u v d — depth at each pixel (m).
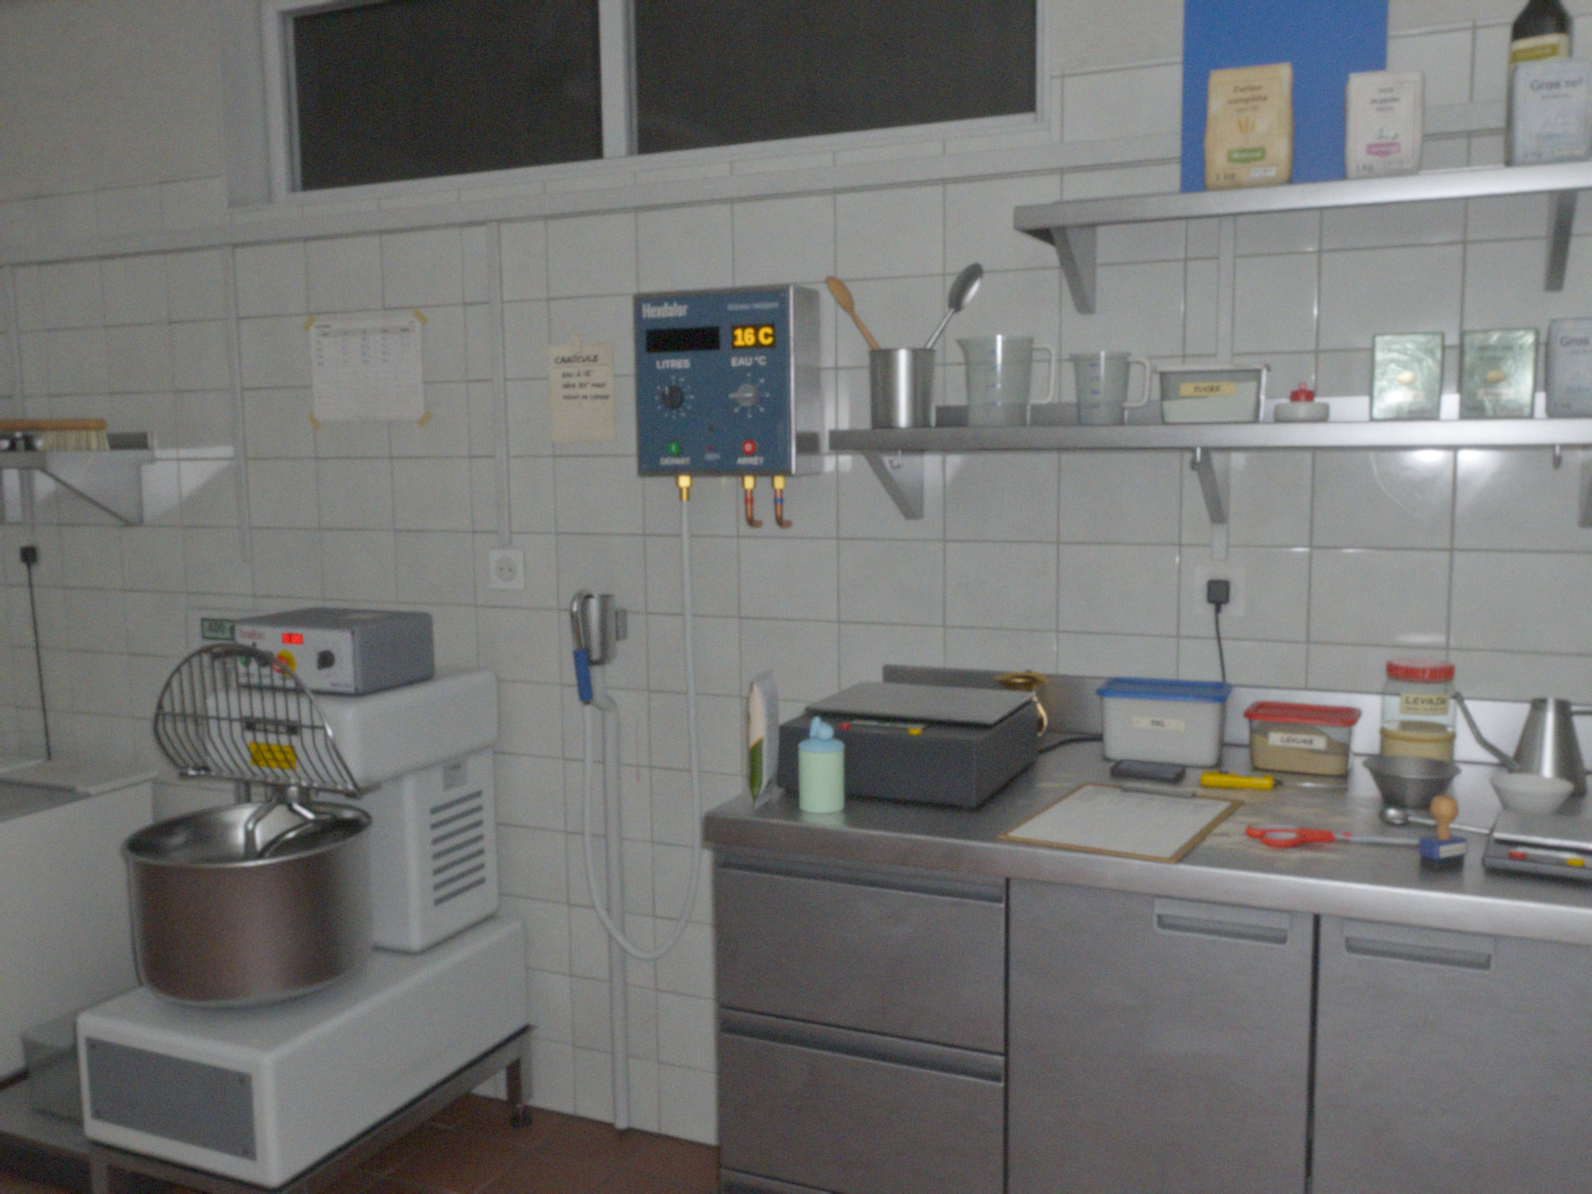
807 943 1.930
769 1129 1.989
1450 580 2.179
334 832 2.710
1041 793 2.025
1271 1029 1.686
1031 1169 1.833
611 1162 2.793
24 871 2.999
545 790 2.922
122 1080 2.423
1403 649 2.216
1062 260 2.215
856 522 2.569
